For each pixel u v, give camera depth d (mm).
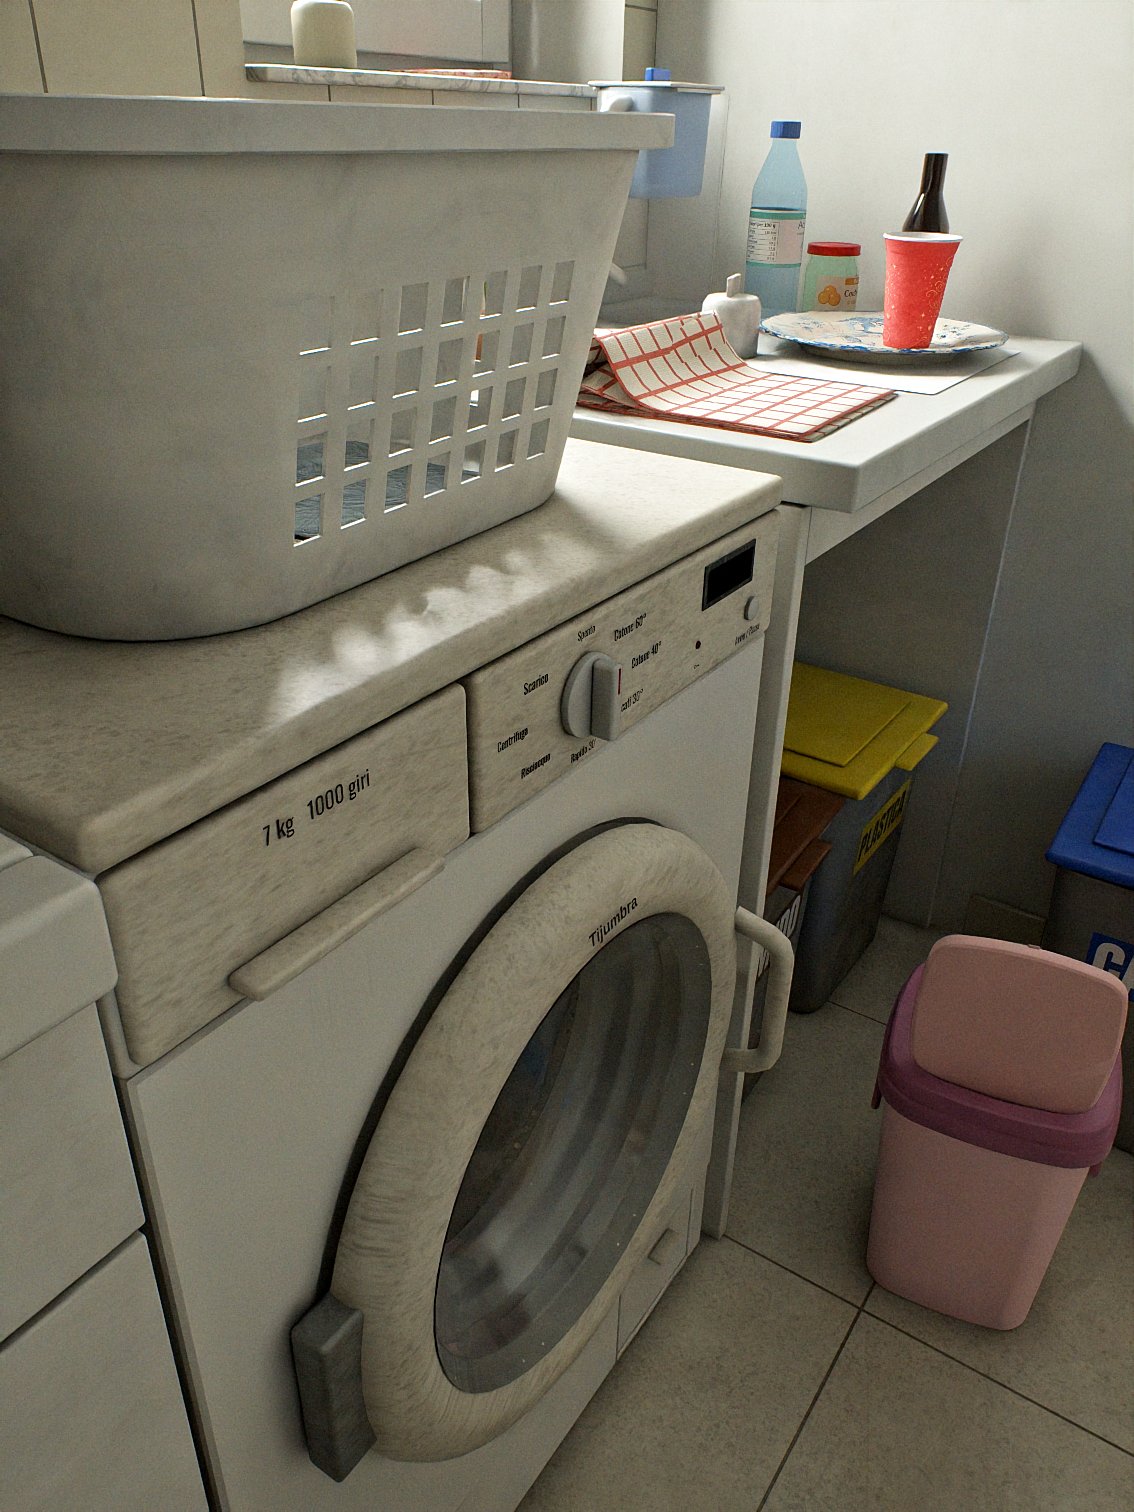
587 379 990
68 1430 458
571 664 668
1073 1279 1238
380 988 606
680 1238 1192
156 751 465
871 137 1401
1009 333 1400
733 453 894
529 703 642
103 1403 470
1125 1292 1226
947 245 1176
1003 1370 1146
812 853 1255
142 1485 507
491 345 837
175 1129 505
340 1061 594
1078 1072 1015
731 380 1075
